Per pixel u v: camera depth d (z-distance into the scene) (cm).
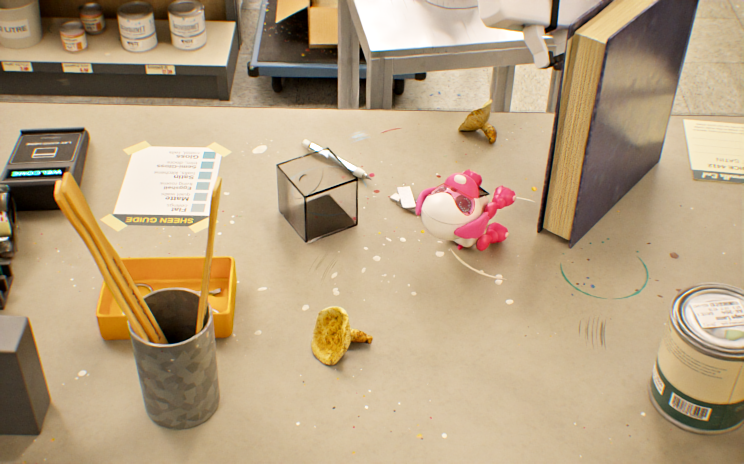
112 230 133.9
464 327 121.6
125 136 149.9
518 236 134.4
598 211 135.2
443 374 116.0
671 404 110.0
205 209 137.4
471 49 182.9
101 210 137.0
